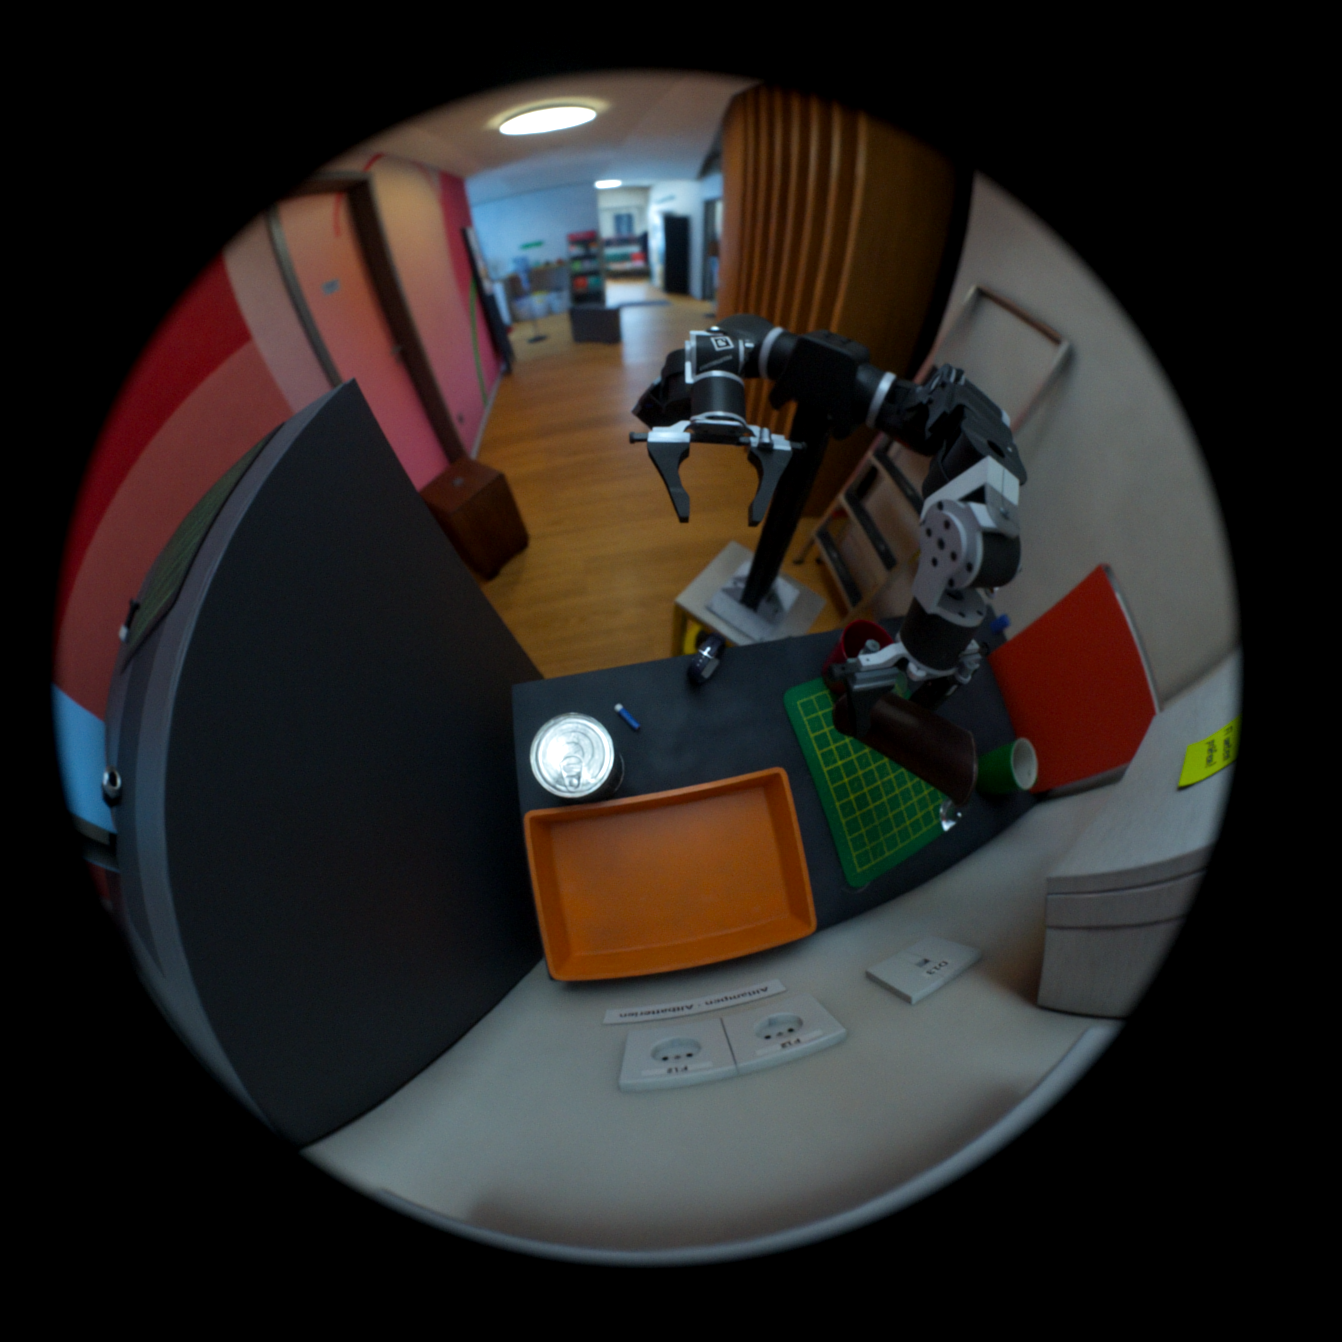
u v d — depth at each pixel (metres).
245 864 0.088
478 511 1.373
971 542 0.145
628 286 5.034
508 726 0.579
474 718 0.454
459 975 0.240
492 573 1.675
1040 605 0.640
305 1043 0.054
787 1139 0.062
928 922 0.260
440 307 1.335
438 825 0.308
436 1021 0.175
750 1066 0.140
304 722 0.168
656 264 4.161
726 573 1.102
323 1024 0.078
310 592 0.184
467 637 0.472
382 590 0.280
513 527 1.605
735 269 1.214
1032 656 0.391
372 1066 0.085
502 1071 0.149
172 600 0.091
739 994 0.262
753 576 0.930
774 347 0.405
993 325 0.374
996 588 0.179
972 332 0.469
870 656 0.244
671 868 0.410
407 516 0.328
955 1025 0.093
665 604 1.617
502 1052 0.179
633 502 1.888
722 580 1.091
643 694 0.505
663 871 0.409
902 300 0.640
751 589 0.963
